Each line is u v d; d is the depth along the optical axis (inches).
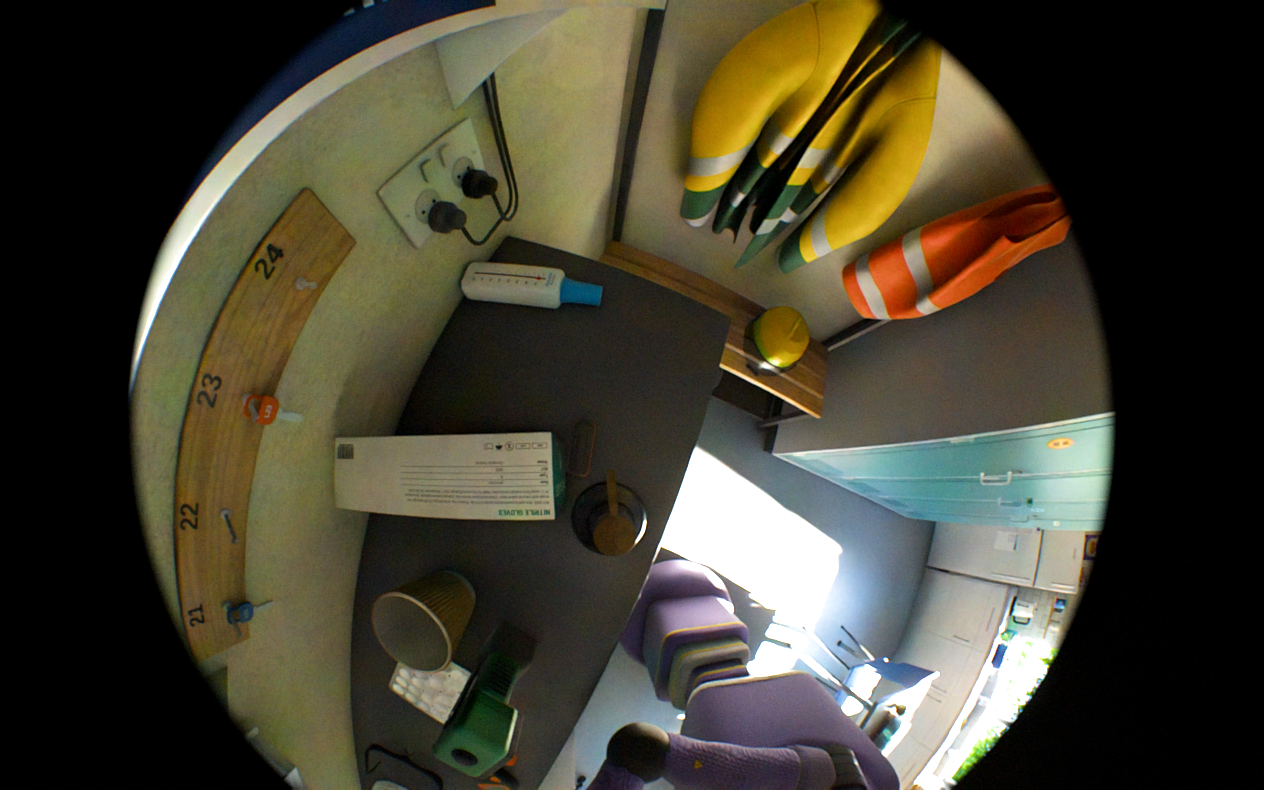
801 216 21.75
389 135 4.24
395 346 10.19
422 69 3.16
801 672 16.79
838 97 6.66
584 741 37.11
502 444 8.16
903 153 6.57
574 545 12.52
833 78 5.36
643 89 13.94
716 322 15.44
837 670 46.47
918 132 4.85
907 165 6.99
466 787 7.63
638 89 14.03
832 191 14.76
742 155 14.48
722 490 50.27
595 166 20.54
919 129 4.66
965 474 18.65
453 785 7.46
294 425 5.74
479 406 12.95
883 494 42.26
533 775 8.99
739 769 6.13
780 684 15.83
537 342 13.85
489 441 8.12
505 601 11.55
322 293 5.38
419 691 9.32
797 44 4.43
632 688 41.35
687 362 14.74
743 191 18.06
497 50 3.35
